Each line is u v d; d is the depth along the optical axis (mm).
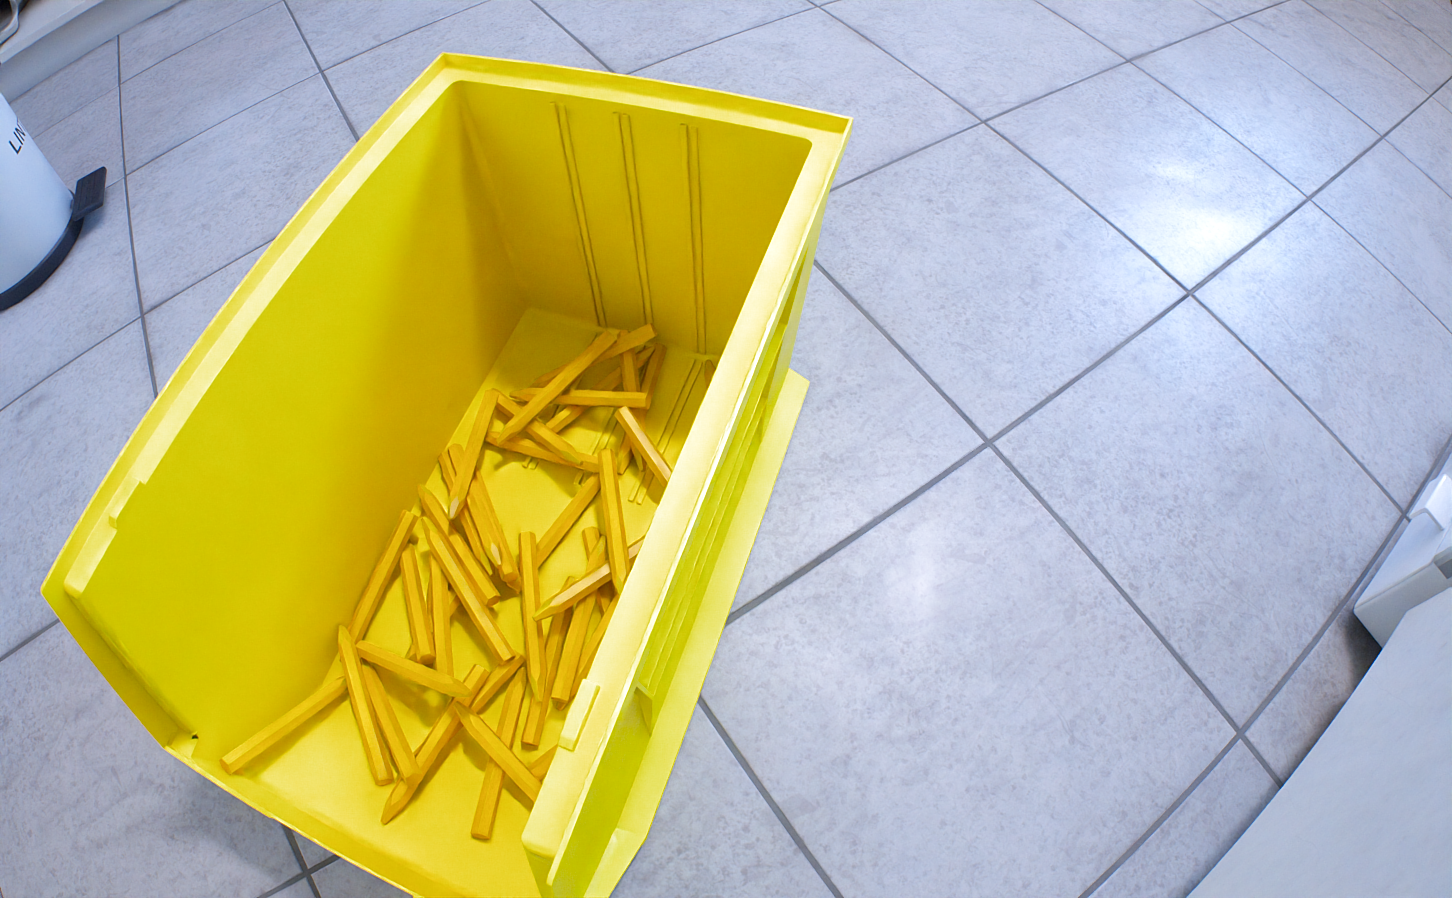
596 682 278
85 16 982
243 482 388
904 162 776
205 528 366
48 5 968
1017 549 560
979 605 539
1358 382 634
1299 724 478
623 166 490
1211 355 650
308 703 463
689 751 492
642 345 645
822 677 516
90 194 757
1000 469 594
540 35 917
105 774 467
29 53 952
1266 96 876
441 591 510
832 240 718
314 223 404
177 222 768
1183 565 548
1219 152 804
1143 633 523
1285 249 723
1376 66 958
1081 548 560
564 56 888
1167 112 840
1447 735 257
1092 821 458
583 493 566
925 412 621
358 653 500
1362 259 721
